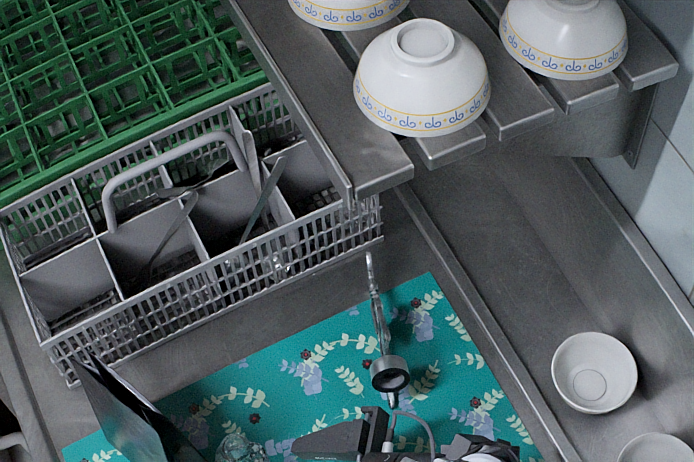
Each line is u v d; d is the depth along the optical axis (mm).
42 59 1406
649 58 811
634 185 1048
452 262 1275
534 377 1237
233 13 837
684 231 997
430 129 775
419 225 1295
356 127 786
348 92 798
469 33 820
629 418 1219
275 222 1310
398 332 1255
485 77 777
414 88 752
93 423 1223
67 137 1335
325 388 1232
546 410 1208
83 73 1413
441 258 1277
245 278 1222
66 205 1246
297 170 1258
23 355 1256
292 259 1237
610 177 1091
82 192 1244
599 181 1097
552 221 1238
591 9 766
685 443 1154
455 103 763
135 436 1071
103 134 1255
